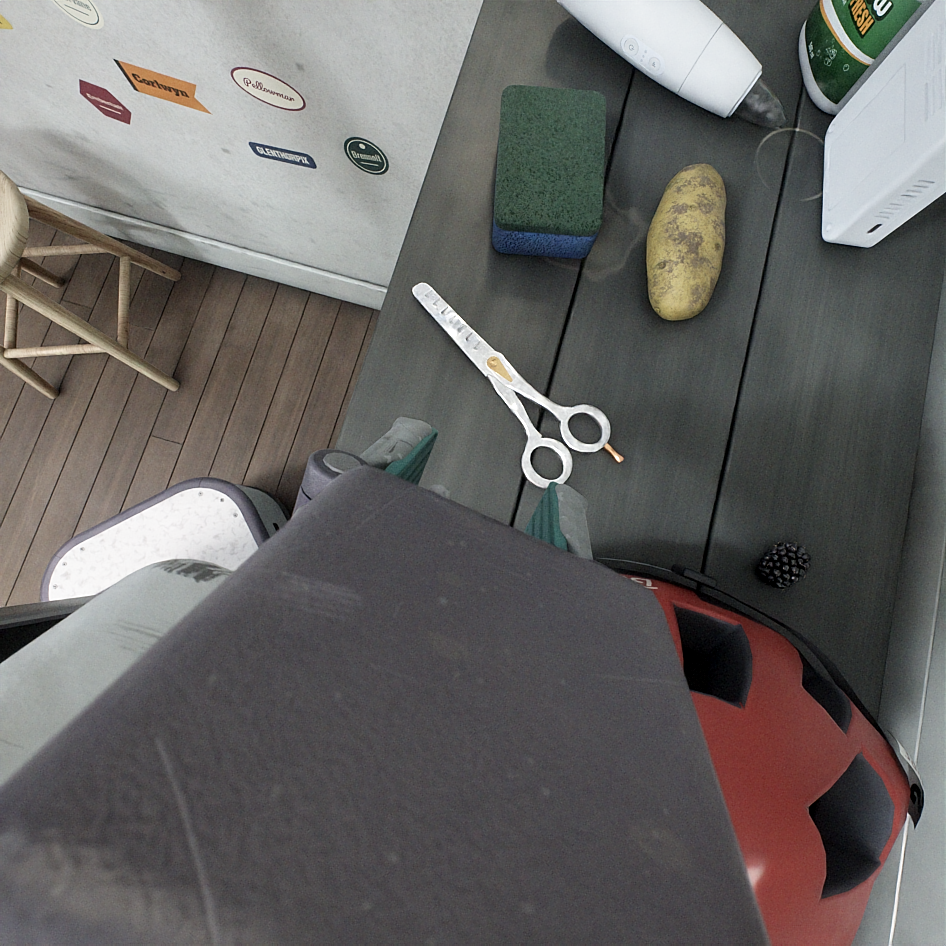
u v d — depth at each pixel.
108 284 1.307
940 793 0.257
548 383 0.309
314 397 1.276
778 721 0.183
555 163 0.294
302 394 1.277
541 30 0.345
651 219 0.326
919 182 0.264
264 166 0.877
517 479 0.298
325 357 1.293
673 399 0.308
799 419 0.308
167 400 1.265
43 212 0.953
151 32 0.665
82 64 0.758
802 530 0.298
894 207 0.283
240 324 1.300
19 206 0.857
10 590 1.188
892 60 0.281
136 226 1.222
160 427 1.255
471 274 0.317
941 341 0.336
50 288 1.301
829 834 0.204
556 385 0.307
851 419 0.309
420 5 0.535
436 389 0.305
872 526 0.300
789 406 0.309
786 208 0.329
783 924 0.164
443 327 0.306
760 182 0.332
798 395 0.310
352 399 0.303
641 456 0.302
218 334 1.294
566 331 0.313
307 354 1.293
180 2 0.610
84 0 0.644
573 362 0.310
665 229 0.293
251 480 1.241
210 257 1.280
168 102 0.787
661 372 0.310
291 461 1.250
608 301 0.316
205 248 1.236
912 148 0.258
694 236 0.287
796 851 0.167
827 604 0.292
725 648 0.219
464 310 0.313
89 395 1.262
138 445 1.247
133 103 0.812
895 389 0.313
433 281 0.315
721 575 0.293
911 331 0.319
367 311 1.314
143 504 0.970
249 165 0.886
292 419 1.267
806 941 0.168
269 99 0.721
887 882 0.272
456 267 0.317
